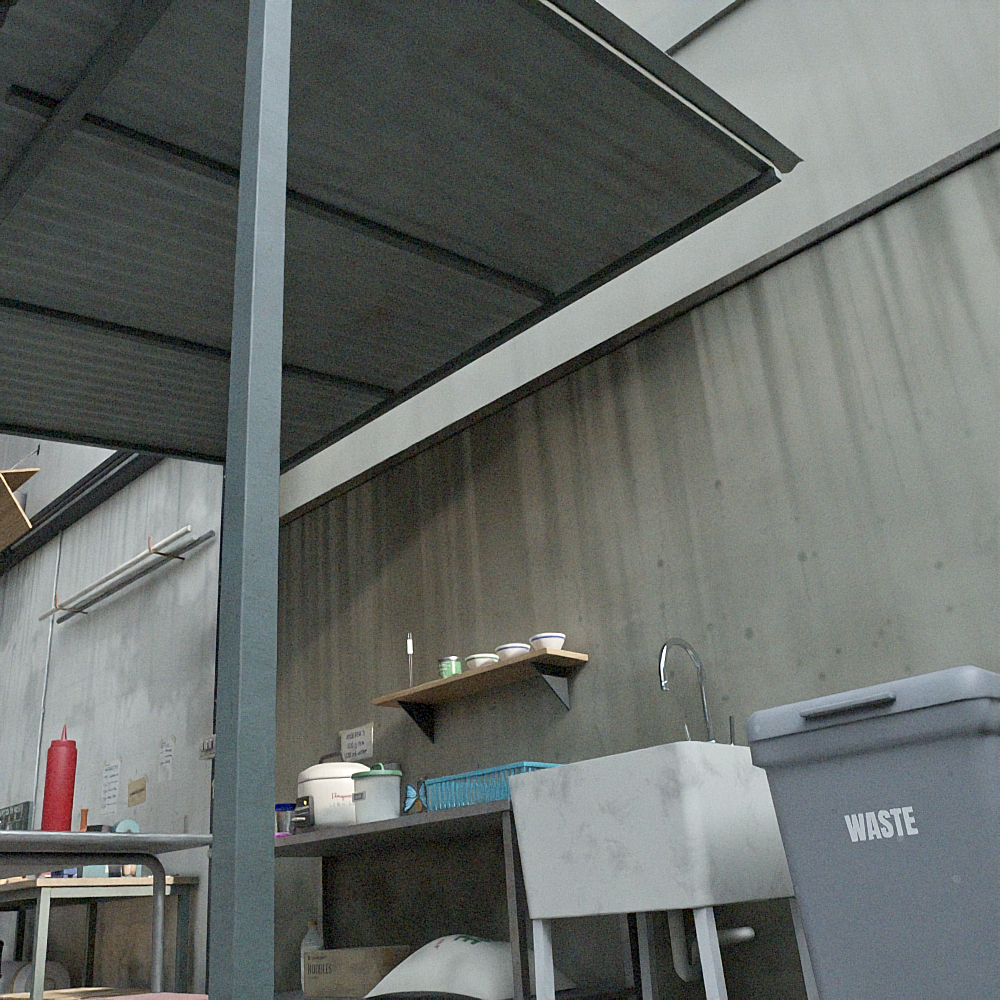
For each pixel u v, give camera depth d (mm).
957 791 1638
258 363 1264
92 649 5846
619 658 3044
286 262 3171
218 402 4067
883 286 2693
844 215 2817
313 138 2622
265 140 1408
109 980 4817
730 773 2198
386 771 3066
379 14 2243
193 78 2316
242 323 1295
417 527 3903
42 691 6258
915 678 1719
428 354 3952
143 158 2576
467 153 2775
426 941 3342
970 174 2582
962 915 1598
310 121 2548
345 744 3903
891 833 1703
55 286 3066
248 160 1408
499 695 3371
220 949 1002
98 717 5575
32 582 6837
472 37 2361
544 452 3492
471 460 3765
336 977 3074
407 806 2973
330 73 2402
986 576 2320
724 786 2167
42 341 3339
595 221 3219
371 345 3817
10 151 2438
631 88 2619
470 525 3681
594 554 3216
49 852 1866
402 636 3812
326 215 2883
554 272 3501
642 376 3248
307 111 2518
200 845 1985
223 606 1157
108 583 5898
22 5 2024
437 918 3331
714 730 2748
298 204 2809
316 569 4339
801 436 2770
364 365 3975
